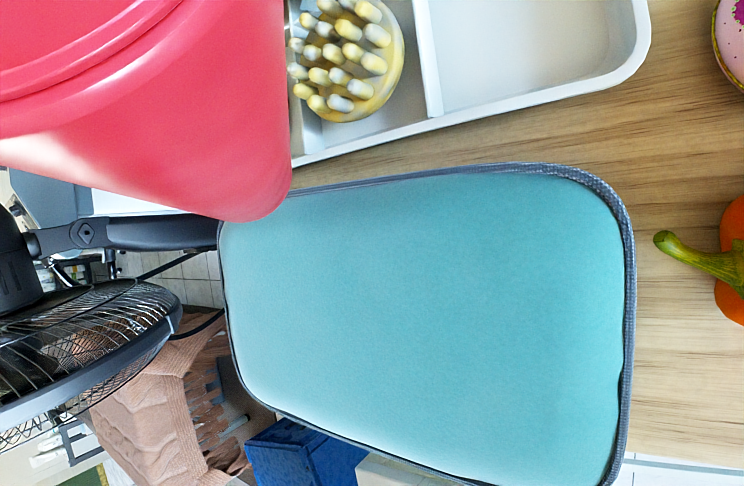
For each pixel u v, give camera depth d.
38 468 2.829
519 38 0.197
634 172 0.177
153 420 1.262
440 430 0.180
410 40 0.236
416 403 0.187
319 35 0.224
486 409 0.164
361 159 0.277
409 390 0.188
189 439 1.377
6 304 0.353
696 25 0.151
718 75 0.149
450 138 0.234
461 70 0.220
